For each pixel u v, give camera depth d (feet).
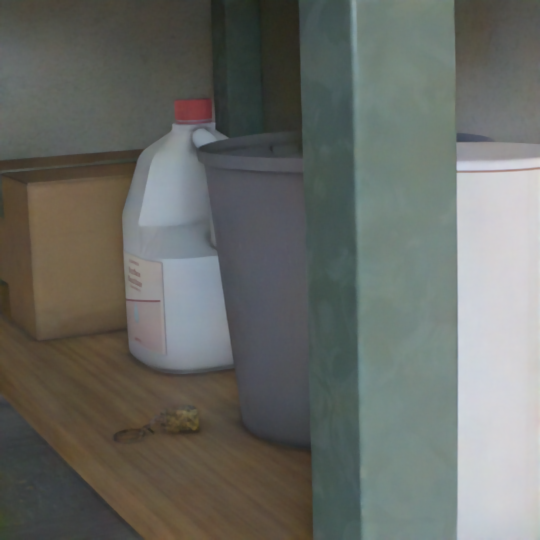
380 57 2.121
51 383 4.636
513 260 2.834
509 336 2.863
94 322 5.353
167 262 4.620
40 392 4.524
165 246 4.661
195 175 4.737
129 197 4.840
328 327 2.281
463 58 5.411
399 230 2.185
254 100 6.822
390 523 2.268
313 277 2.314
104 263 5.334
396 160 2.162
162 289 4.642
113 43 6.996
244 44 6.750
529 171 2.813
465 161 2.798
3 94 6.787
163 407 4.309
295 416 3.815
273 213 3.659
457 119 5.505
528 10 4.966
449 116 2.193
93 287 5.330
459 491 2.933
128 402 4.377
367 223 2.157
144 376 4.696
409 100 2.155
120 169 5.490
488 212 2.808
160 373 4.730
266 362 3.826
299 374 3.767
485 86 5.290
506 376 2.879
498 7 5.143
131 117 7.104
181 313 4.647
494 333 2.857
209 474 3.654
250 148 4.287
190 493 3.509
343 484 2.292
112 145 7.083
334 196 2.209
